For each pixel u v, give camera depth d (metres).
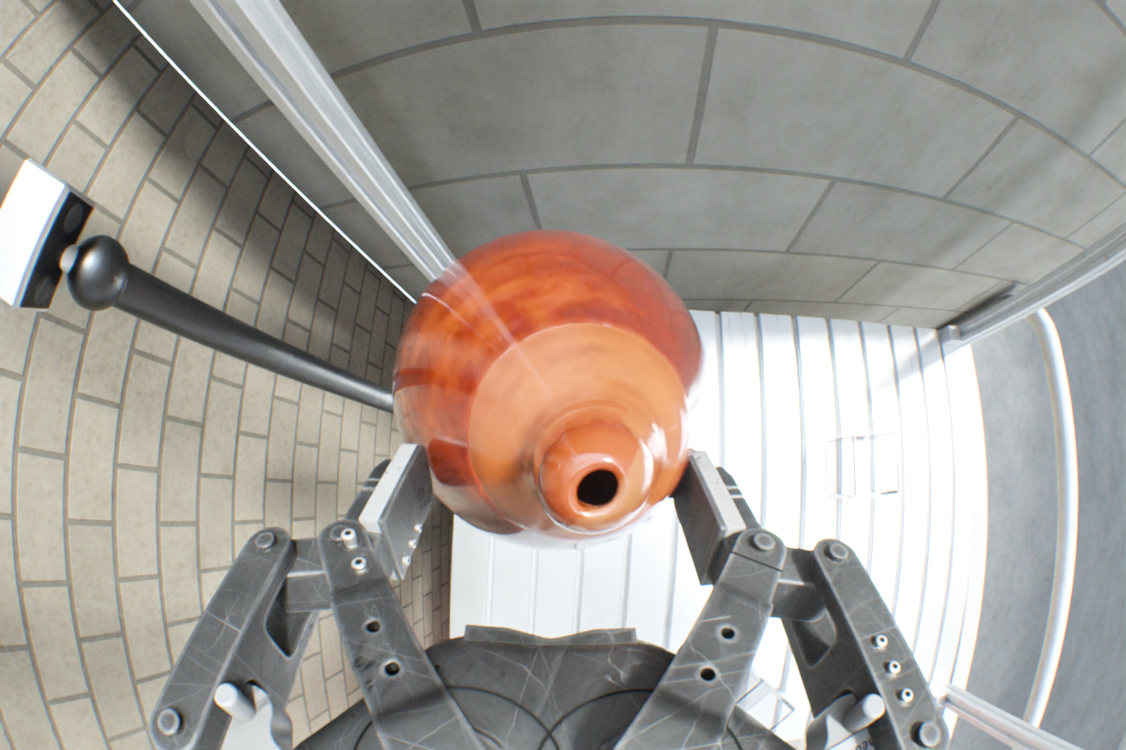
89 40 0.089
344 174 0.265
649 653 0.060
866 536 0.458
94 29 0.087
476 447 0.101
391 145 0.381
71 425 0.158
